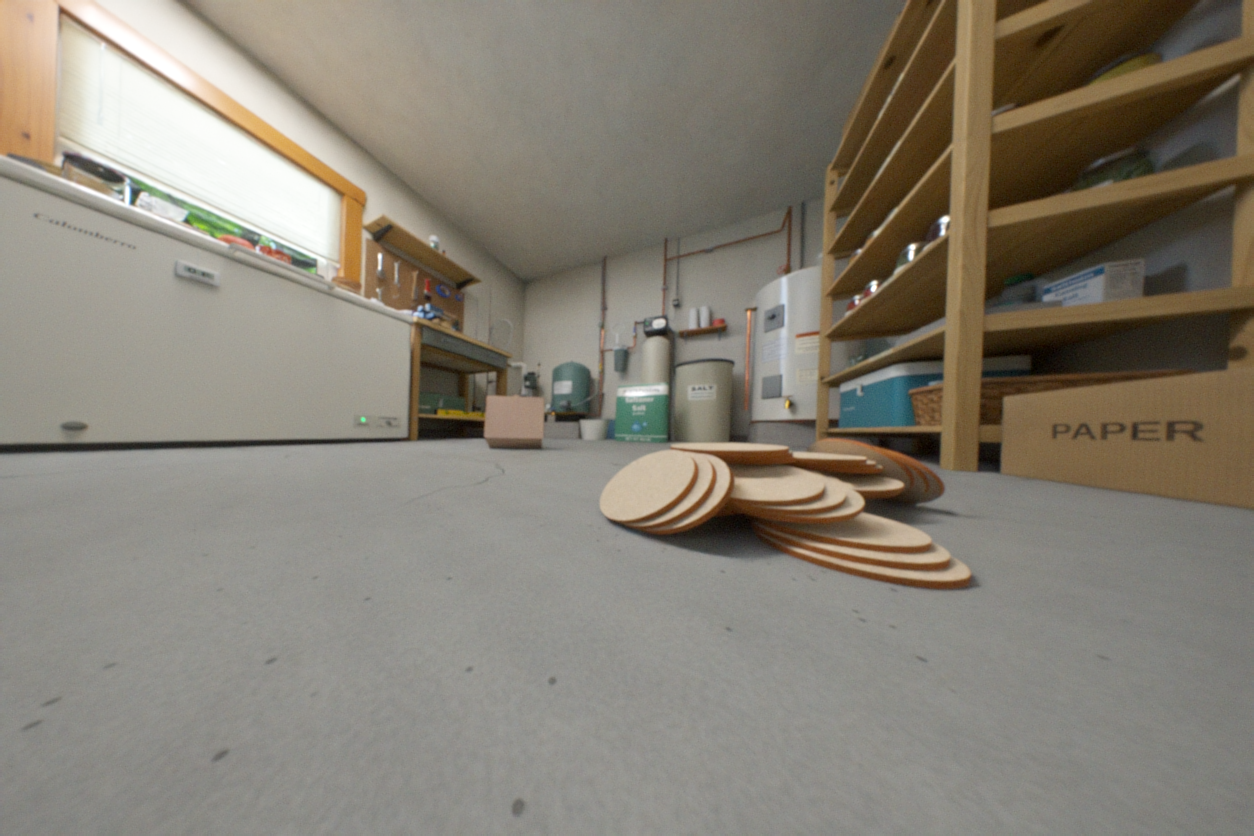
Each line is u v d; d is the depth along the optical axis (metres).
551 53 1.254
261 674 0.083
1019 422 0.542
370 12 1.140
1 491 0.285
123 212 0.687
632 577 0.141
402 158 1.758
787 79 1.330
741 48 1.226
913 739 0.068
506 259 2.787
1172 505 0.324
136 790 0.056
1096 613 0.119
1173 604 0.127
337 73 1.340
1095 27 0.596
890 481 0.267
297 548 0.167
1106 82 0.537
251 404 0.892
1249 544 0.204
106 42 0.980
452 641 0.097
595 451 0.981
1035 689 0.083
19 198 0.585
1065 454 0.471
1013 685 0.084
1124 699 0.080
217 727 0.068
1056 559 0.172
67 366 0.634
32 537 0.175
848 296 1.326
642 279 2.584
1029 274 0.768
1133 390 0.398
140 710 0.072
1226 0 0.540
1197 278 0.561
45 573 0.135
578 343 2.886
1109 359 0.680
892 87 1.029
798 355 1.598
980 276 0.603
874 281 1.227
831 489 0.194
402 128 1.581
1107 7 0.568
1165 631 0.109
